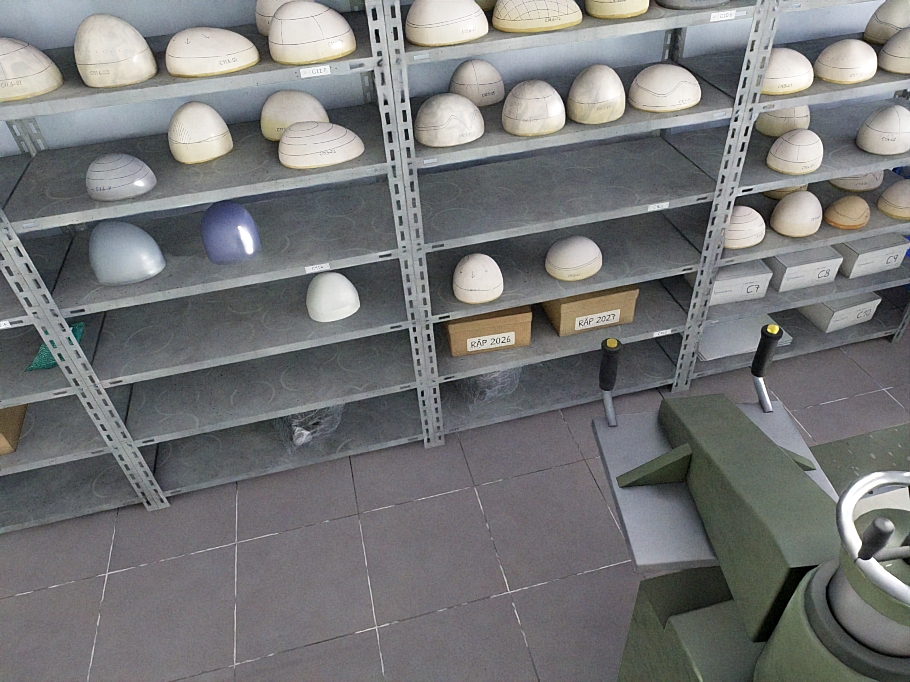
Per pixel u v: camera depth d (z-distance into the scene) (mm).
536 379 2670
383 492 2390
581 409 2645
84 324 2127
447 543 2216
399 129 1721
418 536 2243
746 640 1055
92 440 2177
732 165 2049
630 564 2121
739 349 2711
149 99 1535
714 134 2423
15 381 2008
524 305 2341
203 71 1545
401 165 1785
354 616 2040
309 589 2117
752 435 1083
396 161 1774
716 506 1018
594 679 1860
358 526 2287
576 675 1871
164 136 1995
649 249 2362
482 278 2127
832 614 733
